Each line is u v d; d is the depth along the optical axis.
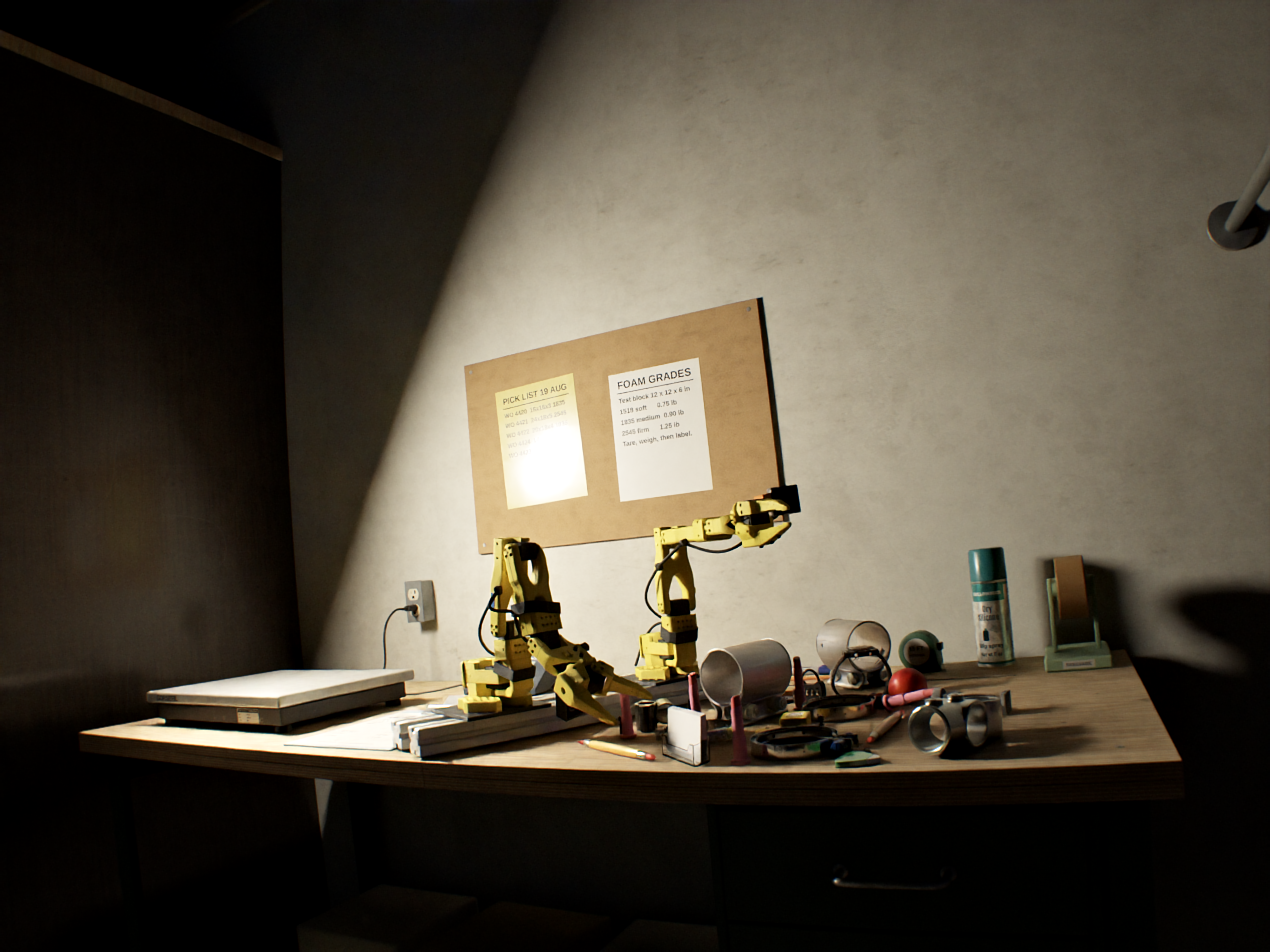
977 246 1.578
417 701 1.763
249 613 2.213
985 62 1.573
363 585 2.254
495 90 2.124
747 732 1.159
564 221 2.009
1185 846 1.359
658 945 1.621
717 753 1.053
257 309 2.360
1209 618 1.365
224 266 2.268
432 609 2.129
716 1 1.848
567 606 1.963
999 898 0.843
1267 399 1.333
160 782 1.899
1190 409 1.394
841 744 0.961
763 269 1.778
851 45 1.701
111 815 1.775
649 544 1.875
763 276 1.778
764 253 1.779
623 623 1.896
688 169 1.866
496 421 2.063
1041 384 1.518
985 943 0.846
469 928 1.780
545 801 1.971
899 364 1.643
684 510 1.831
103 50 5.551
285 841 2.193
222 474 2.194
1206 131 1.384
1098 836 0.805
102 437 1.894
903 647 1.507
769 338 1.768
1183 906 1.352
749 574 1.768
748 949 0.968
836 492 1.692
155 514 1.999
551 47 2.050
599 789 1.029
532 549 1.237
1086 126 1.484
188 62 2.772
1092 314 1.477
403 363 2.219
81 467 1.837
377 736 1.354
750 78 1.805
